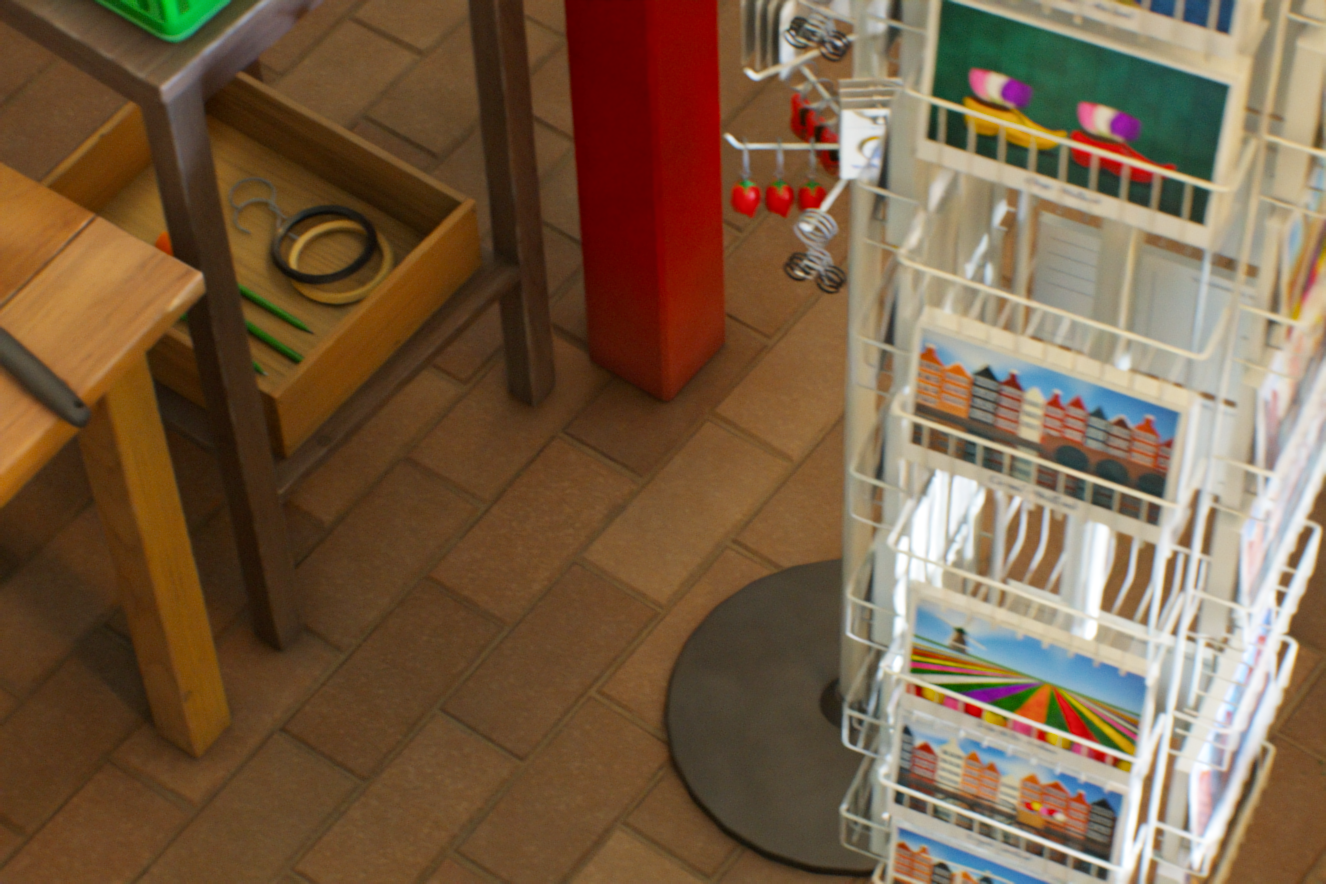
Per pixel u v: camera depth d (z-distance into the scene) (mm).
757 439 3425
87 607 3332
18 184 2828
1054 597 2325
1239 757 2208
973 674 2058
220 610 3324
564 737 3226
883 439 1981
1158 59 1598
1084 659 2006
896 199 1806
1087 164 1660
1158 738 3203
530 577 3335
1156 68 1602
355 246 3295
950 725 2121
